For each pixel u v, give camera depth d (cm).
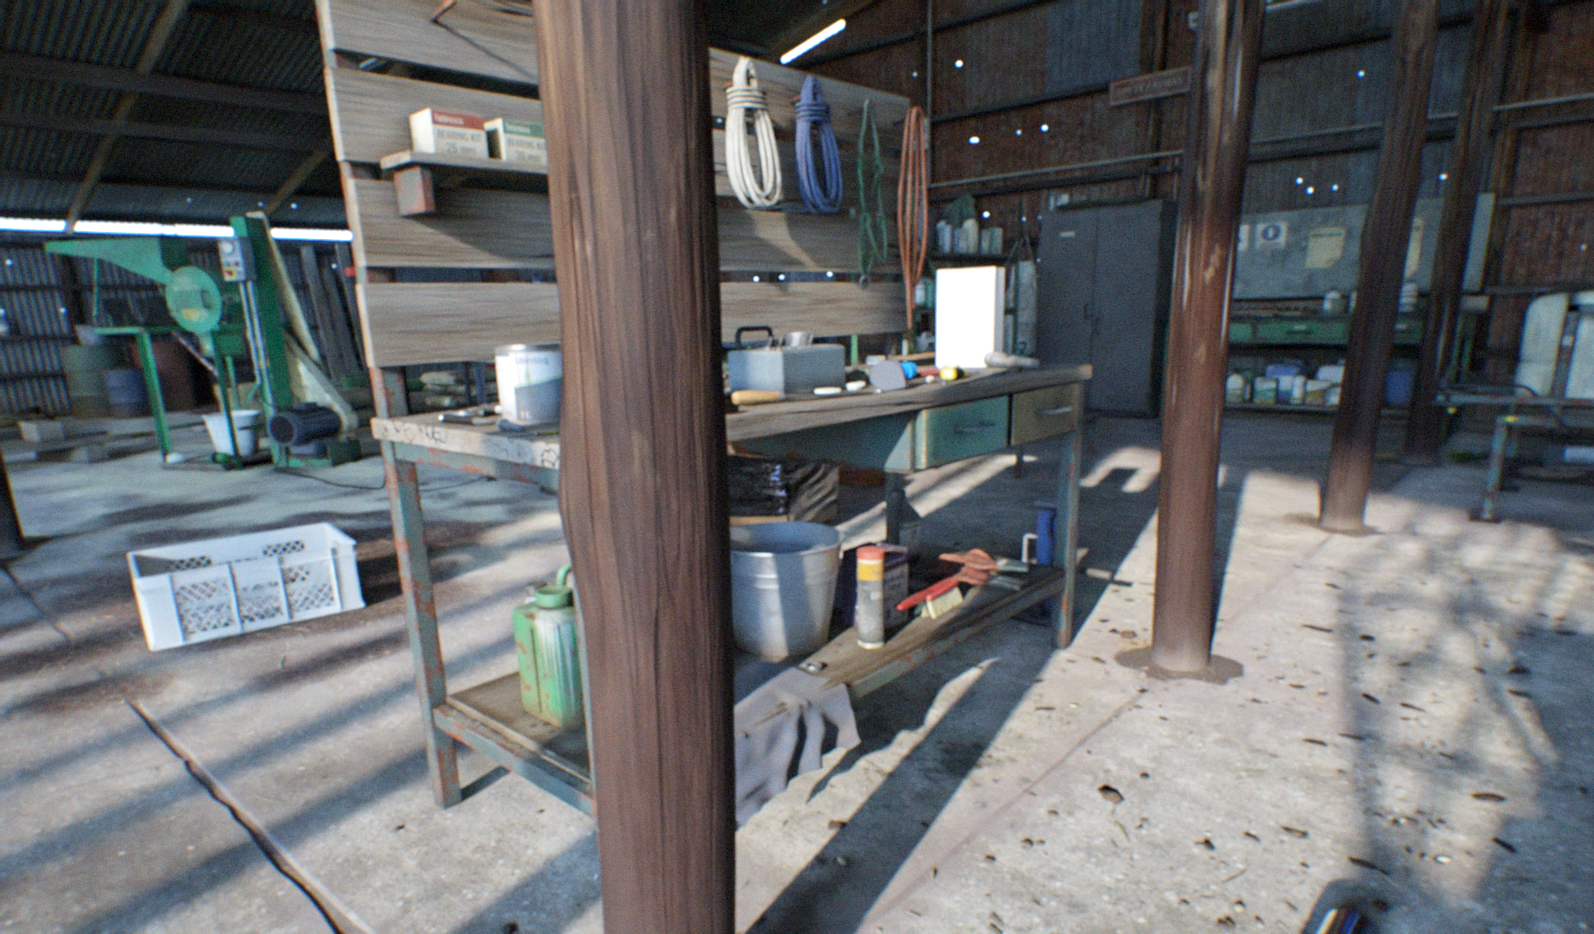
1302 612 267.3
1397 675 221.5
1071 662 235.4
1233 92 192.8
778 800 174.4
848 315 239.2
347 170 145.7
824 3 857.4
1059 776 179.7
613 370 79.0
